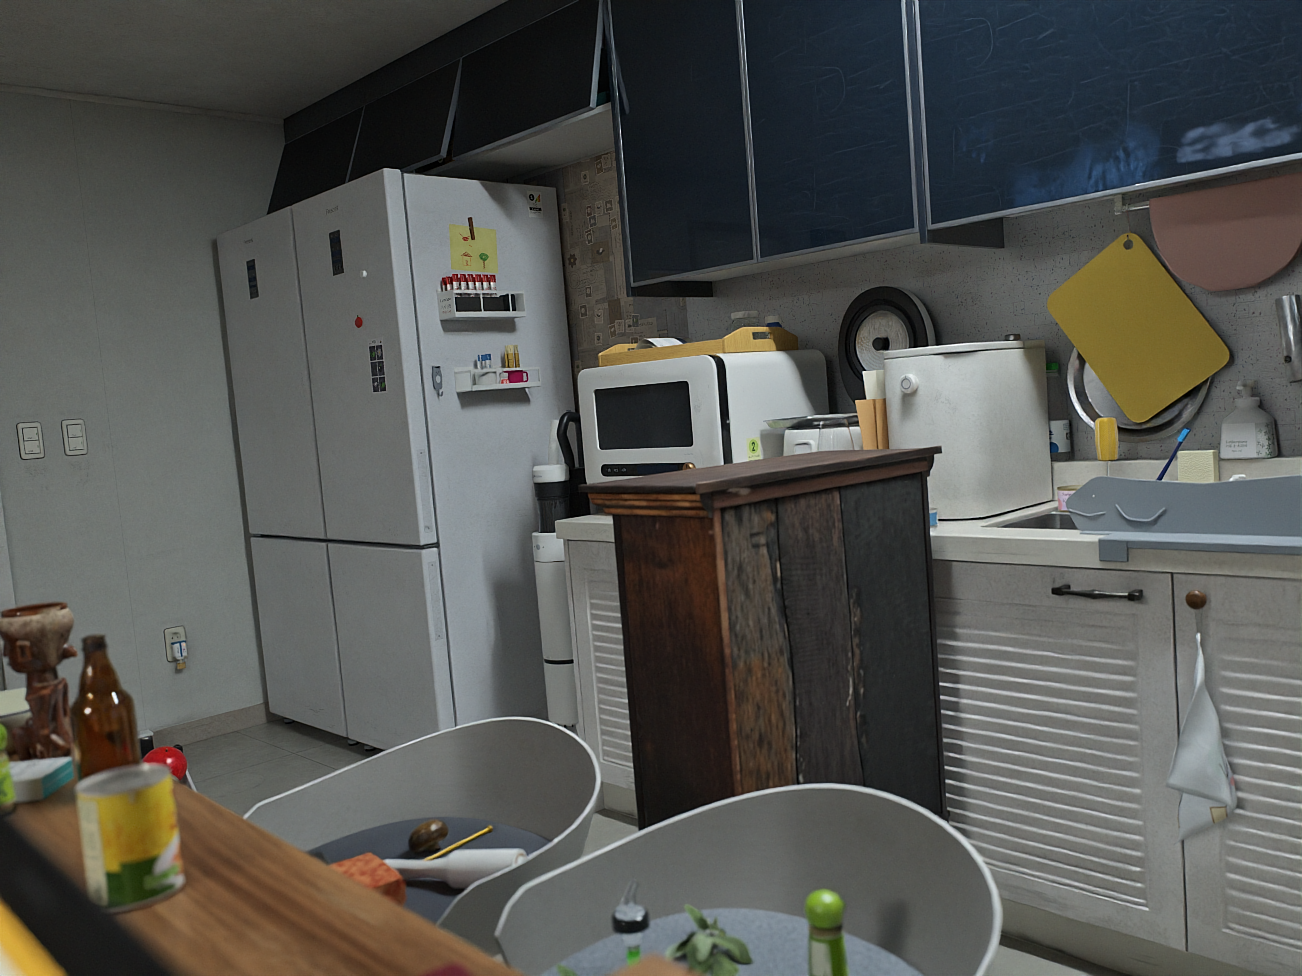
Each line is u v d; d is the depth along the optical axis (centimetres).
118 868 93.7
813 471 184.8
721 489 170.2
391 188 328.4
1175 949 198.8
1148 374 237.6
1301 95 185.3
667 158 290.8
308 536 389.0
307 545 390.2
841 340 288.1
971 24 225.8
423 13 335.8
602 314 366.3
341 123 403.3
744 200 273.8
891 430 241.6
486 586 352.9
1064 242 251.5
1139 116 204.3
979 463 231.2
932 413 232.3
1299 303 191.1
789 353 287.3
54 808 122.6
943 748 223.8
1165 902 194.1
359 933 86.5
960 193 231.9
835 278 297.7
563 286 374.2
